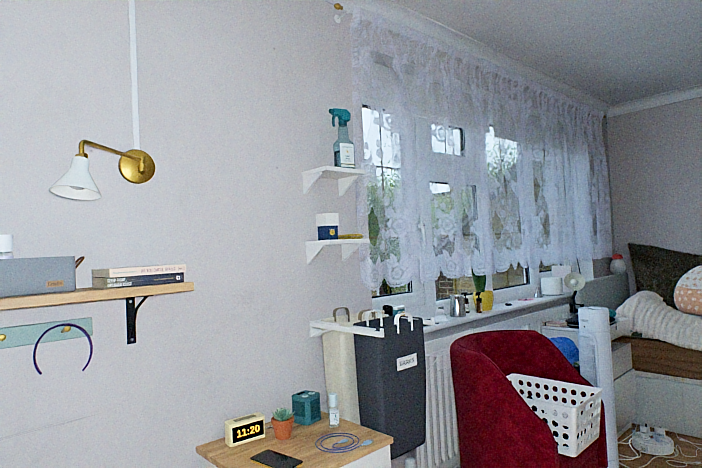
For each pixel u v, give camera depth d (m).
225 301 1.525
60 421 1.199
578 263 3.655
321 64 1.861
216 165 1.531
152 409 1.353
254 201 1.620
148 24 1.408
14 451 1.132
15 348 1.145
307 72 1.811
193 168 1.478
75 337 1.218
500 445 1.601
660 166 3.690
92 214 1.276
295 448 1.365
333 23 1.918
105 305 1.285
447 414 2.152
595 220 3.686
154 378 1.361
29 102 1.193
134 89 1.357
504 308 2.651
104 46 1.321
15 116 1.171
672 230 3.637
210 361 1.479
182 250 1.439
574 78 3.180
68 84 1.255
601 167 3.560
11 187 1.157
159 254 1.391
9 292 1.024
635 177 3.822
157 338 1.374
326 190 1.842
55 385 1.196
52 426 1.187
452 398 2.188
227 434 1.405
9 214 1.152
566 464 1.582
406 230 2.019
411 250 2.105
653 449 2.509
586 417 1.626
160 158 1.409
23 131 1.181
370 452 1.346
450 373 2.192
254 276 1.603
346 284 1.884
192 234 1.463
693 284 3.002
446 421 2.153
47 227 1.204
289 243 1.709
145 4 1.405
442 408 2.120
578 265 3.652
